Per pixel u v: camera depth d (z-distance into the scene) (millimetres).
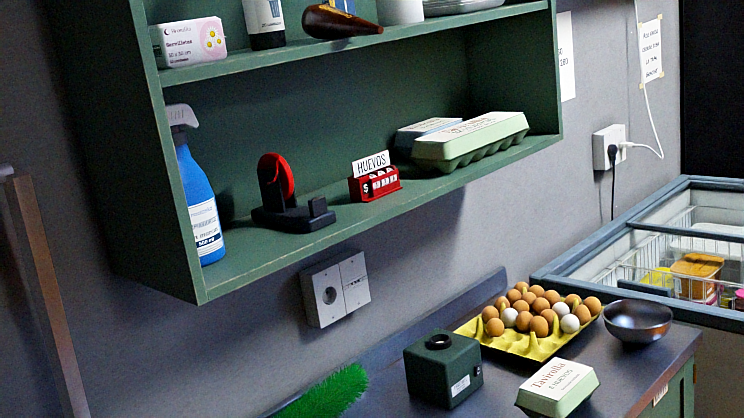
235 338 1343
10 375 1053
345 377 1451
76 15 967
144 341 1206
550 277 1966
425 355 1441
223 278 1015
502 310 1734
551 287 1954
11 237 1033
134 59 889
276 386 1428
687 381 1622
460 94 1736
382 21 1348
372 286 1601
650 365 1489
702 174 2757
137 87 906
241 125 1286
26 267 969
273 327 1406
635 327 1635
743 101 2572
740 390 1656
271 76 1322
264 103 1317
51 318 969
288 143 1368
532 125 1659
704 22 2584
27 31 1019
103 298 1145
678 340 1570
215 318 1305
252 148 1309
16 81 1015
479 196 1859
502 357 1605
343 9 1250
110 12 896
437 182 1357
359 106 1494
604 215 2387
